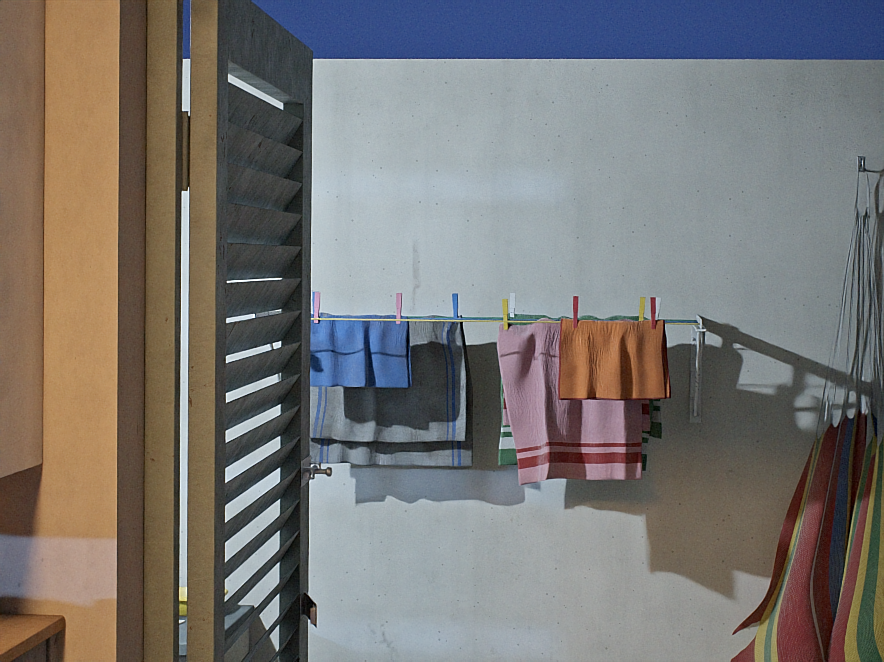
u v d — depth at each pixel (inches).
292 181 119.21
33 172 86.31
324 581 213.11
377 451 207.26
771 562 208.46
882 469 203.25
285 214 116.80
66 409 88.14
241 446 105.06
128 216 89.38
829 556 203.95
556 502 210.46
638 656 210.10
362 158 211.36
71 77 87.67
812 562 202.49
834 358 205.82
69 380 88.09
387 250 211.40
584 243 209.36
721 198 207.85
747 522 208.58
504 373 199.12
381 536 212.37
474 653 211.78
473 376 210.91
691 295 208.45
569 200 209.38
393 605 212.47
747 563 208.71
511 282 210.23
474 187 210.31
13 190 83.62
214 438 94.10
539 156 209.55
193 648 94.45
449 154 210.46
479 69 209.89
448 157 210.48
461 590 211.71
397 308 200.10
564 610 210.72
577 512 210.28
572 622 210.67
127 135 89.01
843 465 204.36
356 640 212.97
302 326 123.96
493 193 210.13
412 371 205.88
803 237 207.15
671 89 208.01
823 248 206.98
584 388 192.70
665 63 207.99
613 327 192.49
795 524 206.51
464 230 210.54
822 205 206.86
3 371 82.64
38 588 88.51
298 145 123.42
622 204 208.86
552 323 198.36
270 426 113.65
